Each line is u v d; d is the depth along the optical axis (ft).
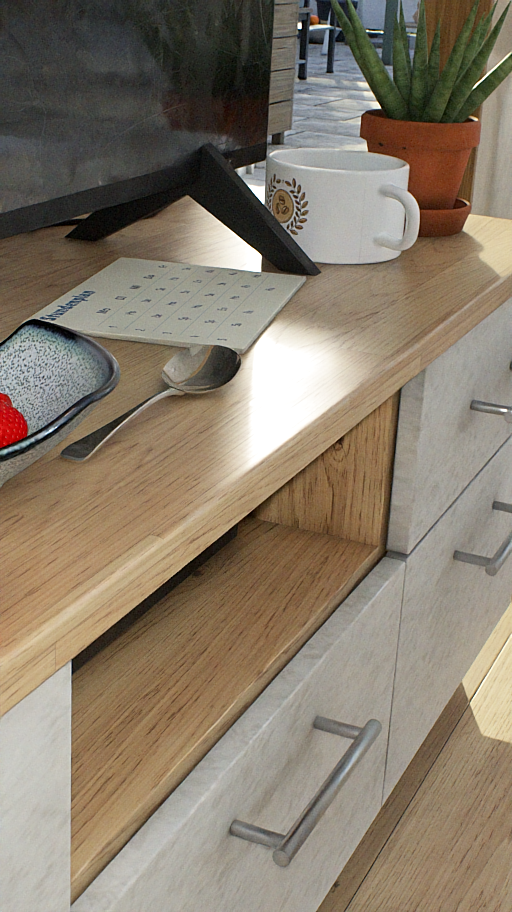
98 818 2.298
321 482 3.397
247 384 2.673
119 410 2.491
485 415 3.893
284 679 2.825
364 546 3.378
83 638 1.808
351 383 2.714
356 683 3.194
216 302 3.191
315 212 3.640
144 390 2.605
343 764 2.778
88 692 2.671
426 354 3.078
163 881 2.324
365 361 2.859
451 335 3.247
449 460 3.605
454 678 4.201
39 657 1.709
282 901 2.986
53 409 2.165
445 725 4.447
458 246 3.987
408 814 3.984
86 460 2.237
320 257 3.677
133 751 2.489
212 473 2.228
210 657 2.824
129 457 2.275
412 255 3.840
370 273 3.608
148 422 2.439
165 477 2.201
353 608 3.140
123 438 2.357
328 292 3.393
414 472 3.323
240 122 3.745
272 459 2.322
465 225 4.287
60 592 1.806
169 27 3.278
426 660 3.808
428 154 3.996
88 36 2.957
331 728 2.928
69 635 1.771
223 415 2.495
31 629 1.708
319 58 27.937
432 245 3.980
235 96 3.685
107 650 2.829
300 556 3.304
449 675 4.126
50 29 2.820
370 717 3.370
